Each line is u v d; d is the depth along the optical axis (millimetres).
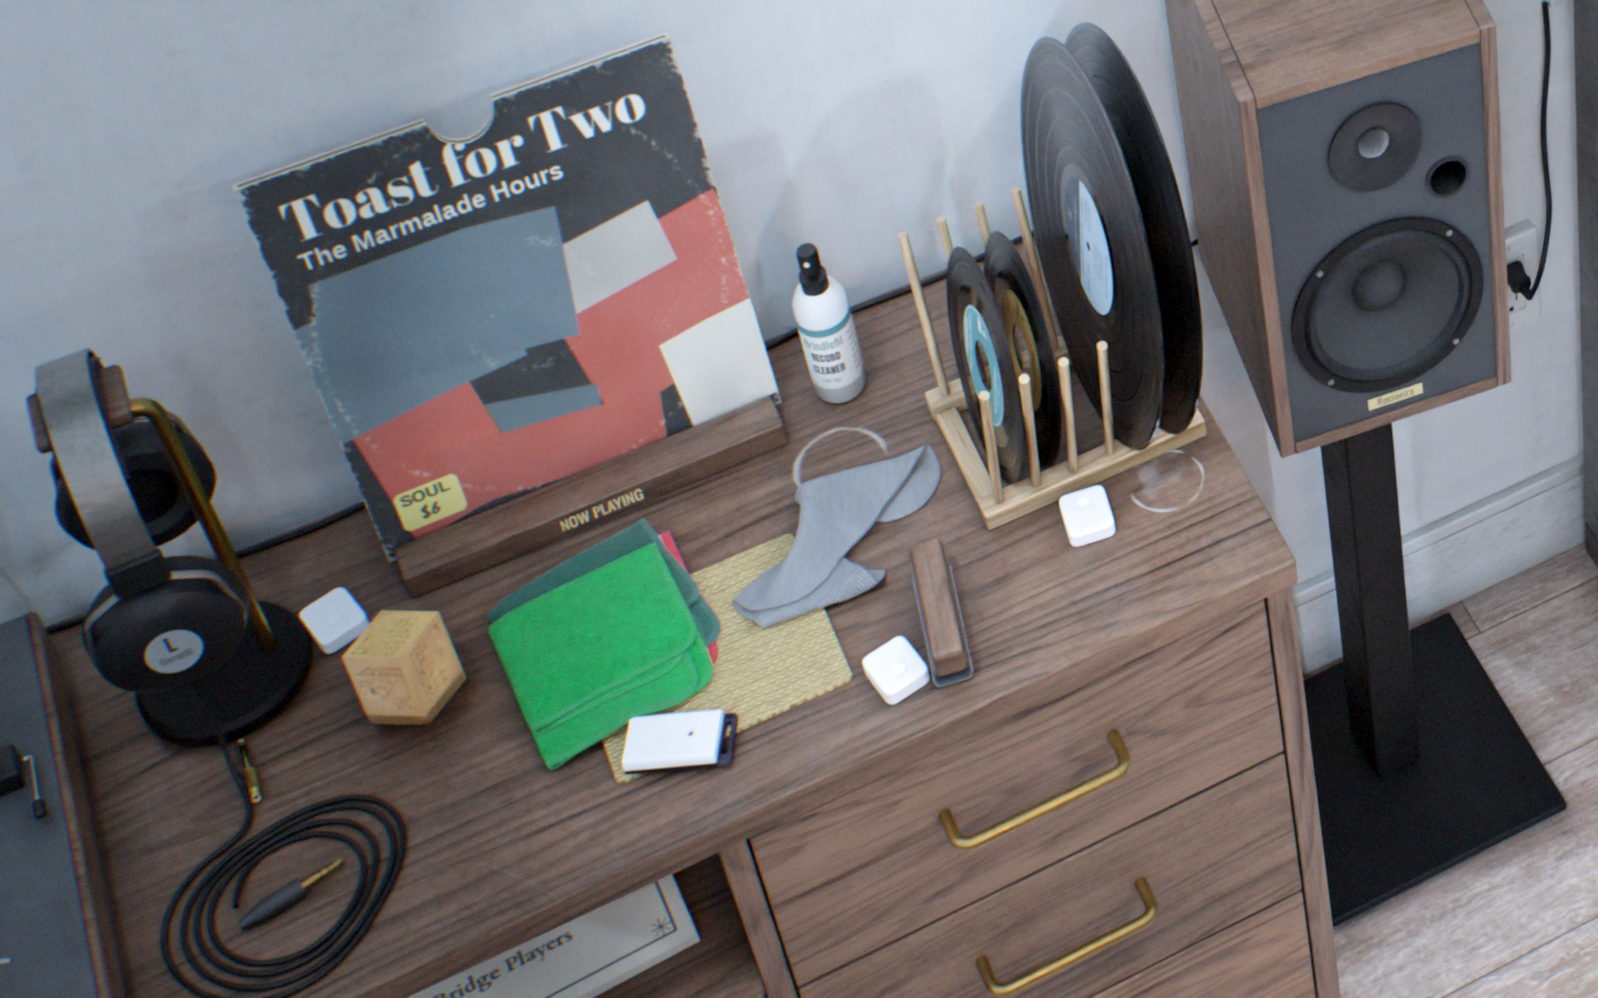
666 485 2296
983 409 2154
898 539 2260
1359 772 2970
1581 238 2868
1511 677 3071
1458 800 2941
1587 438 3048
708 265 2265
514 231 2179
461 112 2220
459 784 2123
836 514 2263
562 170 2175
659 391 2295
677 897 2258
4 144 2067
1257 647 2273
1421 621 3127
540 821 2097
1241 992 2531
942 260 2530
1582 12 2672
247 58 2113
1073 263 2289
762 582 2219
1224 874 2421
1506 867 2912
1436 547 3070
